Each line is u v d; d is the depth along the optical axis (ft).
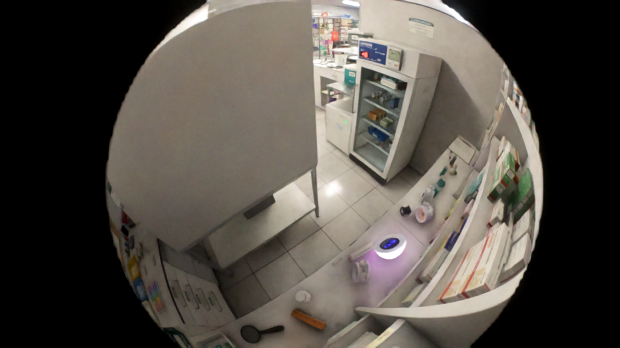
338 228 5.768
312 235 5.623
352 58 6.797
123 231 1.902
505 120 1.227
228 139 2.219
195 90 1.441
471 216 0.872
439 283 0.630
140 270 1.695
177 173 1.879
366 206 6.274
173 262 2.604
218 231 4.838
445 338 0.324
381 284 1.929
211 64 1.363
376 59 3.843
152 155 1.424
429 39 3.426
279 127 2.713
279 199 5.612
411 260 2.096
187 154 1.862
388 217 2.538
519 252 0.402
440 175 3.025
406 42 4.198
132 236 2.113
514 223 0.693
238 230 4.898
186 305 1.897
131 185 1.262
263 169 3.051
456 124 4.655
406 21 3.479
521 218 0.577
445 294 0.539
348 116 6.379
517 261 0.372
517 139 1.135
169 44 0.680
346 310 1.742
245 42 1.436
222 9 5.456
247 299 4.202
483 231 0.765
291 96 2.464
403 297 1.175
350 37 5.038
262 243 4.694
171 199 1.985
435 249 1.420
